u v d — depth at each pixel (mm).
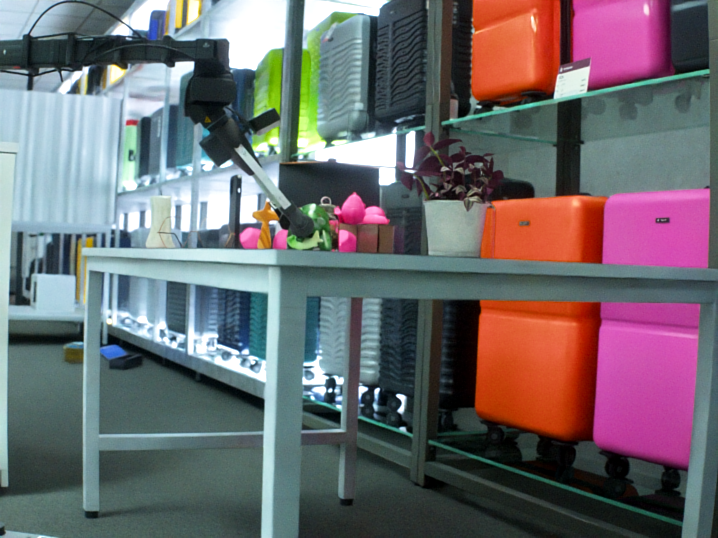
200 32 5286
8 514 2339
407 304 3328
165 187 5960
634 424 2274
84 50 1517
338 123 3739
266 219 2196
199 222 7369
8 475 2765
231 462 3203
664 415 2184
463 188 1684
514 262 1283
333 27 3806
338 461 3307
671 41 2313
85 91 9094
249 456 3321
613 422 2343
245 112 4845
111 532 2270
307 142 4719
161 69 6794
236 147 1583
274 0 4875
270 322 1176
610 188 4315
